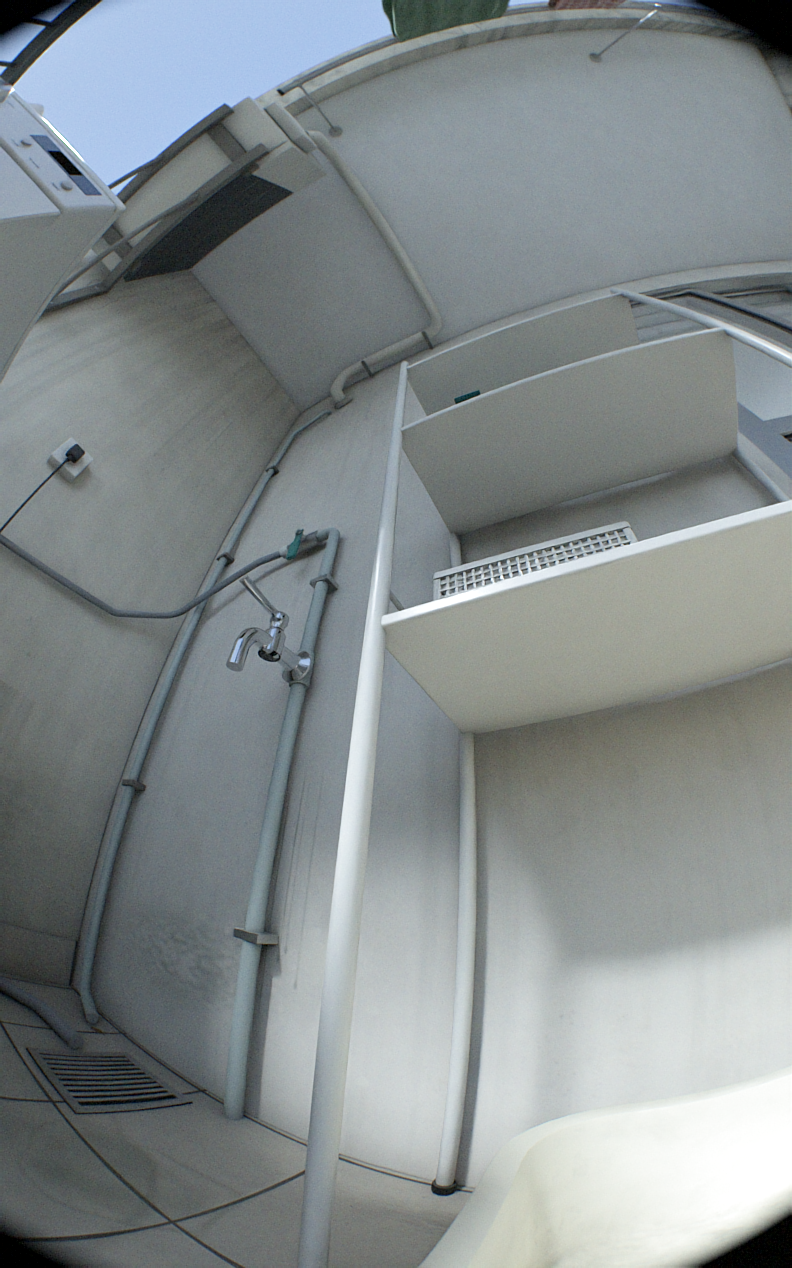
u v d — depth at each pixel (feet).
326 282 4.452
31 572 2.129
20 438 2.084
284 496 3.860
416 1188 0.401
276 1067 0.884
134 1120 0.503
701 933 0.668
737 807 0.806
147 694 2.800
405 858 1.243
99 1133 0.364
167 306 3.671
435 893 1.121
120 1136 0.393
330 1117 0.321
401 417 1.706
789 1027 0.340
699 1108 0.277
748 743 0.880
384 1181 0.438
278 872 1.430
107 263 2.574
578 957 0.803
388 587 1.014
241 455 4.548
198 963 1.295
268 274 4.322
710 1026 0.484
